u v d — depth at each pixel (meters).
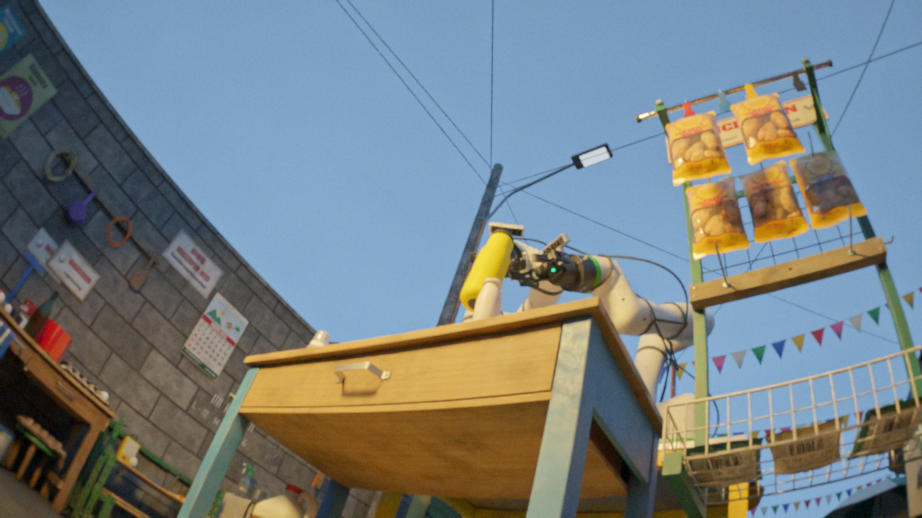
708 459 0.570
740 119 0.974
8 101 1.999
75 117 2.424
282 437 1.094
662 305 1.429
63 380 1.758
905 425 0.441
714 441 0.972
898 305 0.676
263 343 3.374
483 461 0.874
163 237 2.890
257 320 3.380
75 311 2.266
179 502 2.142
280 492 3.128
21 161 2.076
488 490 0.987
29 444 1.803
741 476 0.594
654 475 0.863
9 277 1.932
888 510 4.445
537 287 1.480
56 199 2.268
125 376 2.450
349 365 0.900
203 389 2.888
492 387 0.734
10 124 2.013
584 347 0.692
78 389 1.829
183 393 2.754
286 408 0.972
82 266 2.353
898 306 0.675
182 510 0.891
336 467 1.141
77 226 2.375
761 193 0.983
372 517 3.516
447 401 0.768
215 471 0.966
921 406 0.401
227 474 2.837
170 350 2.757
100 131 2.579
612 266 1.352
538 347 0.743
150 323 2.682
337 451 1.046
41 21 2.187
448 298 5.065
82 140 2.464
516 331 0.792
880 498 4.239
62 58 2.344
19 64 2.060
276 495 3.093
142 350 2.592
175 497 2.065
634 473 0.812
